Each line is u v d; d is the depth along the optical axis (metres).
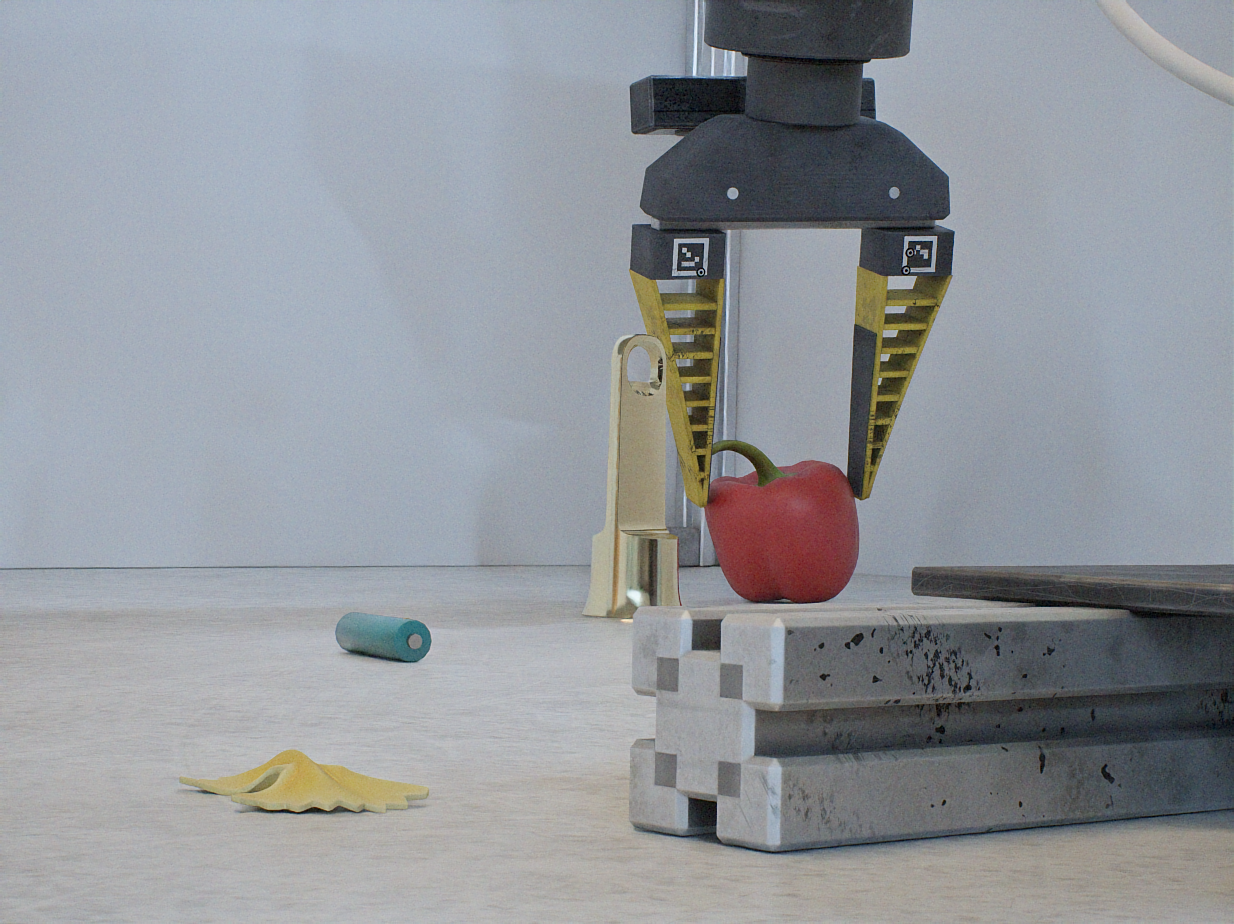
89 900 0.410
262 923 0.393
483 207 1.823
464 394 1.815
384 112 1.772
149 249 1.665
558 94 1.861
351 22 1.755
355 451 1.761
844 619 0.485
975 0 1.760
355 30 1.757
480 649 0.993
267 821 0.504
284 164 1.725
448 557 1.808
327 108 1.744
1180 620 0.541
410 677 0.855
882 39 1.315
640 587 1.224
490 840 0.485
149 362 1.666
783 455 1.889
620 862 0.462
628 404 1.232
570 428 1.871
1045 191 1.711
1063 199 1.700
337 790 0.522
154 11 1.665
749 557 1.380
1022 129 1.727
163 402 1.672
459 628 1.120
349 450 1.758
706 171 1.330
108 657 0.912
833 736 0.492
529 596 1.413
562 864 0.458
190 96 1.682
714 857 0.470
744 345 1.922
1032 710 0.525
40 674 0.834
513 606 1.307
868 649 0.488
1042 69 1.715
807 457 1.871
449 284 1.806
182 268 1.680
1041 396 1.711
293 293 1.730
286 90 1.725
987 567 0.582
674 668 0.494
